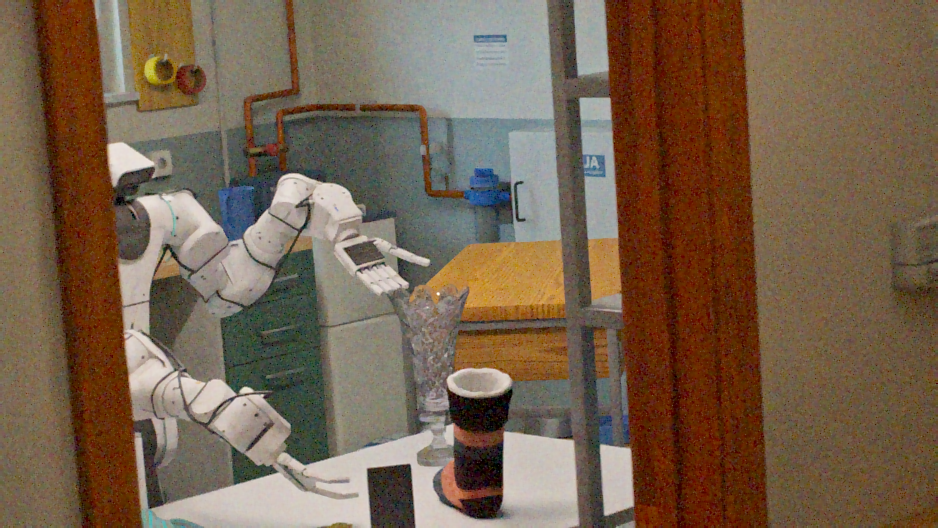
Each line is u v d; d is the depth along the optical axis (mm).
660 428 3323
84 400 2470
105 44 8031
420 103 8267
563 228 3795
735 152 3236
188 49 8163
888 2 3504
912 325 3597
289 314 7769
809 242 3397
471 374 4496
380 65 8371
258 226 5191
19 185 2422
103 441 2493
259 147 8276
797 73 3354
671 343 3300
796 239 3374
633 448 3386
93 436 2481
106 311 2487
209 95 8264
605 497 4596
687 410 3300
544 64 7852
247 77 8383
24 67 2419
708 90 3198
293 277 7713
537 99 7896
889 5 3506
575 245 3784
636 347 3346
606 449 4999
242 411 4421
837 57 3420
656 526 3371
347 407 8053
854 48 3449
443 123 8206
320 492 4446
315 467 5012
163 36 8082
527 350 5619
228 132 8335
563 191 3783
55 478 2475
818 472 3444
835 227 3440
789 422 3387
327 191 5127
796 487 3408
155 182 8116
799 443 3407
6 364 2423
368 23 8379
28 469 2450
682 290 3274
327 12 8511
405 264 8439
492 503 4482
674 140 3243
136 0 7992
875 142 3500
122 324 2509
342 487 4819
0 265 2411
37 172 2437
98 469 2488
